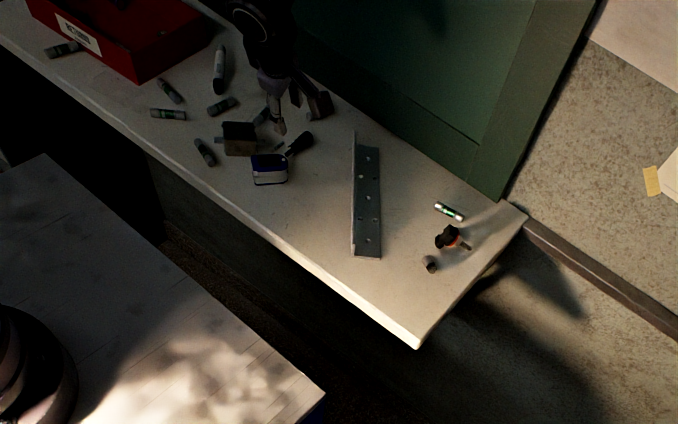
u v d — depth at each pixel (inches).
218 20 35.43
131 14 33.80
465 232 31.45
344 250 29.13
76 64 31.25
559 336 39.53
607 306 34.70
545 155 29.59
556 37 23.92
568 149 28.52
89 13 33.10
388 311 27.94
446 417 60.67
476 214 32.27
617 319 34.98
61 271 25.23
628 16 22.61
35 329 21.89
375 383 64.51
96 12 33.26
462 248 30.86
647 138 25.69
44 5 30.64
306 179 30.83
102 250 26.14
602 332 36.62
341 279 28.25
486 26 25.58
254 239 57.68
